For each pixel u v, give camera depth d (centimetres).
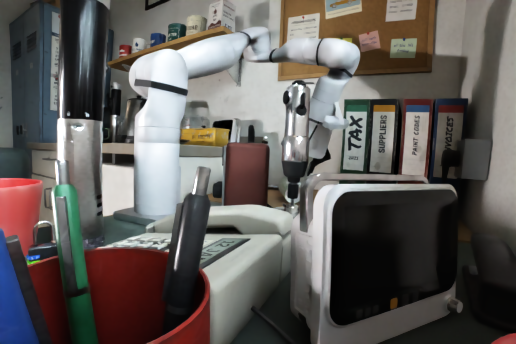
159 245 26.0
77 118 31.1
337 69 64.6
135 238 30.7
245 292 20.2
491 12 54.0
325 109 65.4
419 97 89.6
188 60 58.9
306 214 19.5
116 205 99.3
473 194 56.2
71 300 10.2
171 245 10.2
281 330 19.6
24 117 165.2
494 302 21.2
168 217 35.7
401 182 68.9
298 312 20.3
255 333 20.3
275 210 32.5
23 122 166.8
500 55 46.3
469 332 20.2
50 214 133.7
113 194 99.9
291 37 112.4
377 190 18.5
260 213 30.3
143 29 166.1
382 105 69.9
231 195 55.6
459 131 60.6
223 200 56.6
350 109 74.6
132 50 129.3
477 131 57.4
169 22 152.8
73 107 30.7
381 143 70.9
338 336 17.3
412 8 86.8
